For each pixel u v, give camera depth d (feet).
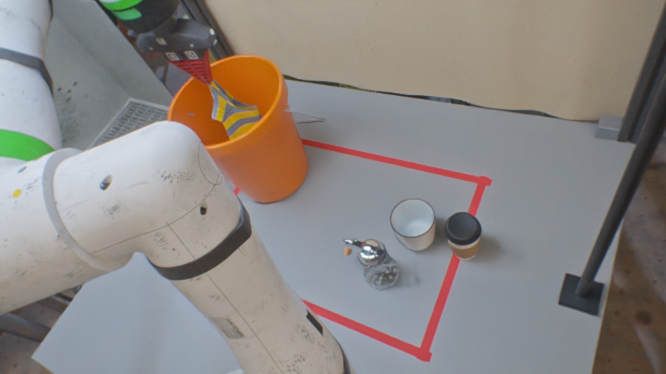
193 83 3.347
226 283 1.478
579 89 3.045
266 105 3.643
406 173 3.453
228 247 1.425
